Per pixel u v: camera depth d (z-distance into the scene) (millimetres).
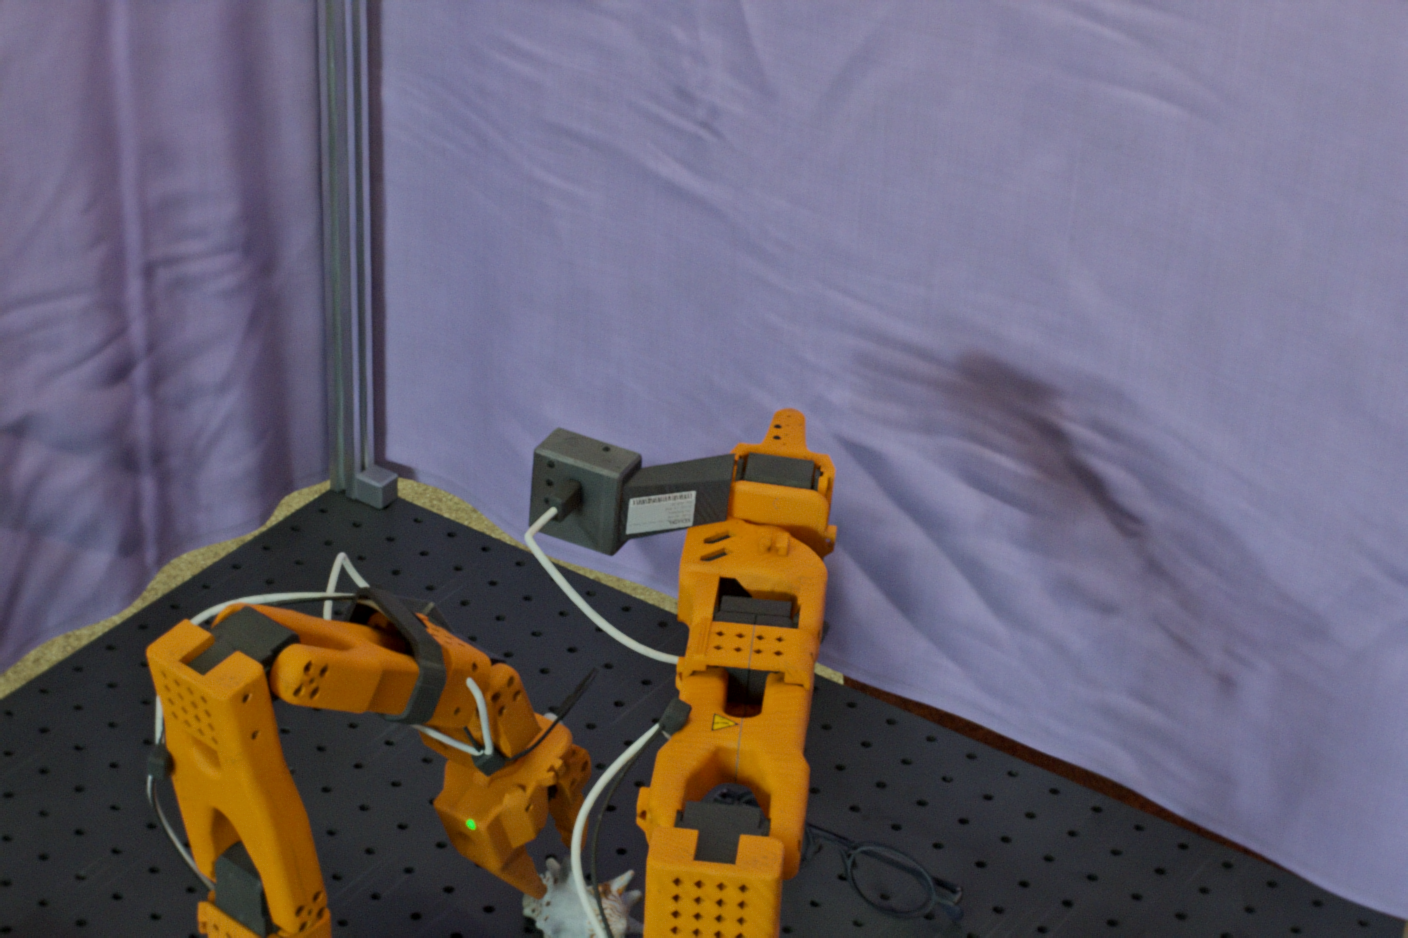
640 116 1690
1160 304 1550
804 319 1676
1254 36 1453
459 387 1870
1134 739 1673
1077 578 1652
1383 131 1428
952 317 1628
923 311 1634
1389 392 1480
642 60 1674
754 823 1196
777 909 1173
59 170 1628
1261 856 2040
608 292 1755
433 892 1592
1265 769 1621
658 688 1750
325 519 1885
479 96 1754
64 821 1629
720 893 1168
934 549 1699
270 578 1828
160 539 1823
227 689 1254
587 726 1721
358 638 1343
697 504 1353
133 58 1664
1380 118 1427
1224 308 1523
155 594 3091
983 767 1700
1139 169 1526
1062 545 1648
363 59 1767
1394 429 1486
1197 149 1500
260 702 1267
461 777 1453
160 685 1283
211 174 1736
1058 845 1644
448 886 1597
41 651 3002
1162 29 1486
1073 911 1599
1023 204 1575
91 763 1672
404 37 1775
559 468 1339
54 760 1673
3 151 1599
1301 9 1431
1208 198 1506
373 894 1590
